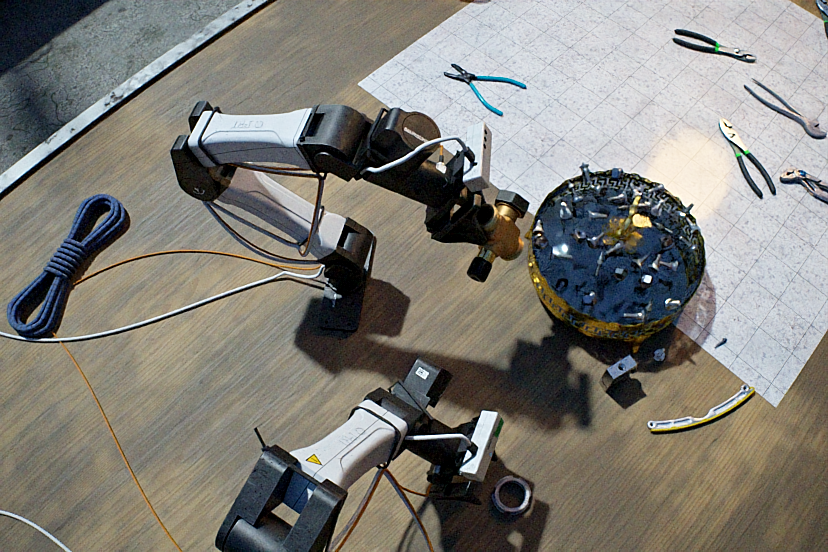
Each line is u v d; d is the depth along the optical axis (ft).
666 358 3.610
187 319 3.870
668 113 4.436
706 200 4.086
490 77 4.617
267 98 4.668
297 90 4.688
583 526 3.214
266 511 2.081
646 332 3.500
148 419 3.586
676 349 3.632
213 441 3.515
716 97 4.494
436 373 2.902
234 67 4.843
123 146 4.541
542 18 4.931
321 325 3.775
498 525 3.243
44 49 7.652
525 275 3.900
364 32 4.942
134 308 3.922
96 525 3.309
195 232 4.158
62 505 3.363
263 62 4.848
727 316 3.704
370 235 3.594
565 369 3.615
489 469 3.380
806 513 3.148
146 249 4.118
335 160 2.680
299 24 5.029
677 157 4.254
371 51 4.838
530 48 4.778
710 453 3.343
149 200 4.300
